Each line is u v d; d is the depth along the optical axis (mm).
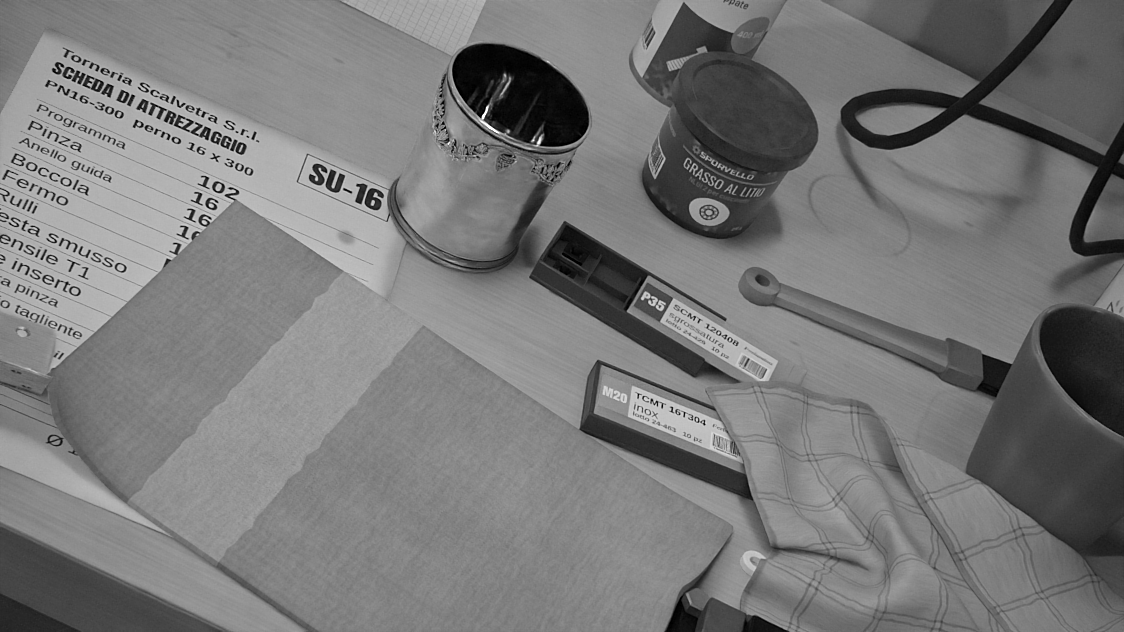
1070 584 1428
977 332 1564
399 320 1363
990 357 1535
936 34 1749
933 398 1503
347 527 1250
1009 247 1638
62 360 1255
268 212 1385
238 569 1205
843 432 1448
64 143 1360
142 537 1201
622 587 1286
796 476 1404
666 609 1274
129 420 1239
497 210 1389
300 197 1404
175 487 1224
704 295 1485
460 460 1311
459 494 1294
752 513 1376
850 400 1453
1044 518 1421
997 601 1401
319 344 1327
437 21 1560
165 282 1314
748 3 1548
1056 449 1391
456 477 1302
